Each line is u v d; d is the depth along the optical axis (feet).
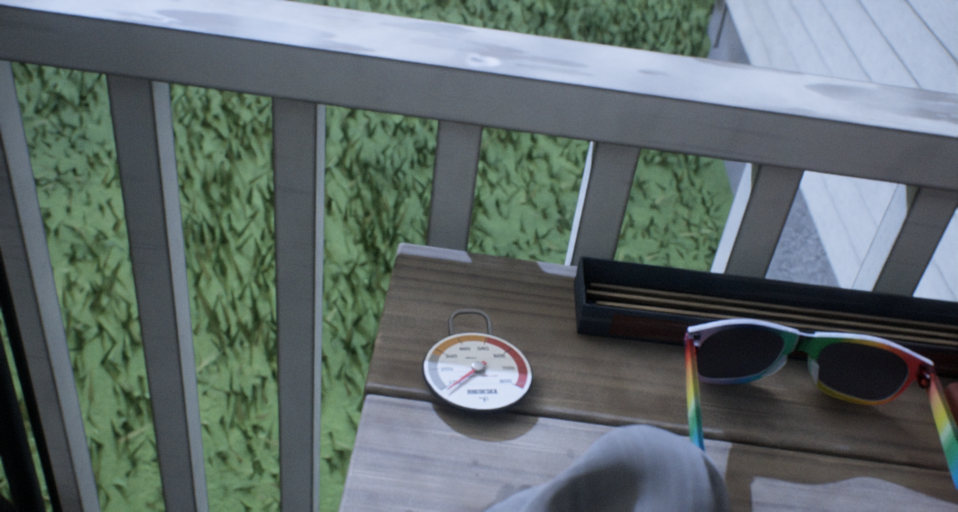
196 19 2.003
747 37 10.916
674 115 1.999
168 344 2.582
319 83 2.011
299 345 2.551
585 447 1.674
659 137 2.032
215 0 2.099
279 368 2.607
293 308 2.474
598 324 1.906
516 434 1.680
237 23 2.011
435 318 1.911
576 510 1.177
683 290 2.052
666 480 1.181
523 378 1.753
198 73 2.017
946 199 2.146
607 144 2.122
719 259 2.367
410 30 2.094
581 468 1.183
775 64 9.668
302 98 2.035
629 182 2.176
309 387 2.643
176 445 2.827
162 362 2.624
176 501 2.986
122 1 2.036
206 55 1.990
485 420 1.698
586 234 2.271
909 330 2.026
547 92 1.987
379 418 1.672
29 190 2.395
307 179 2.232
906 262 2.256
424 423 1.675
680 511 1.157
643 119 2.009
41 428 2.212
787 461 1.705
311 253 2.362
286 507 2.966
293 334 2.529
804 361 1.940
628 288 2.030
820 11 8.570
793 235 8.643
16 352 2.054
